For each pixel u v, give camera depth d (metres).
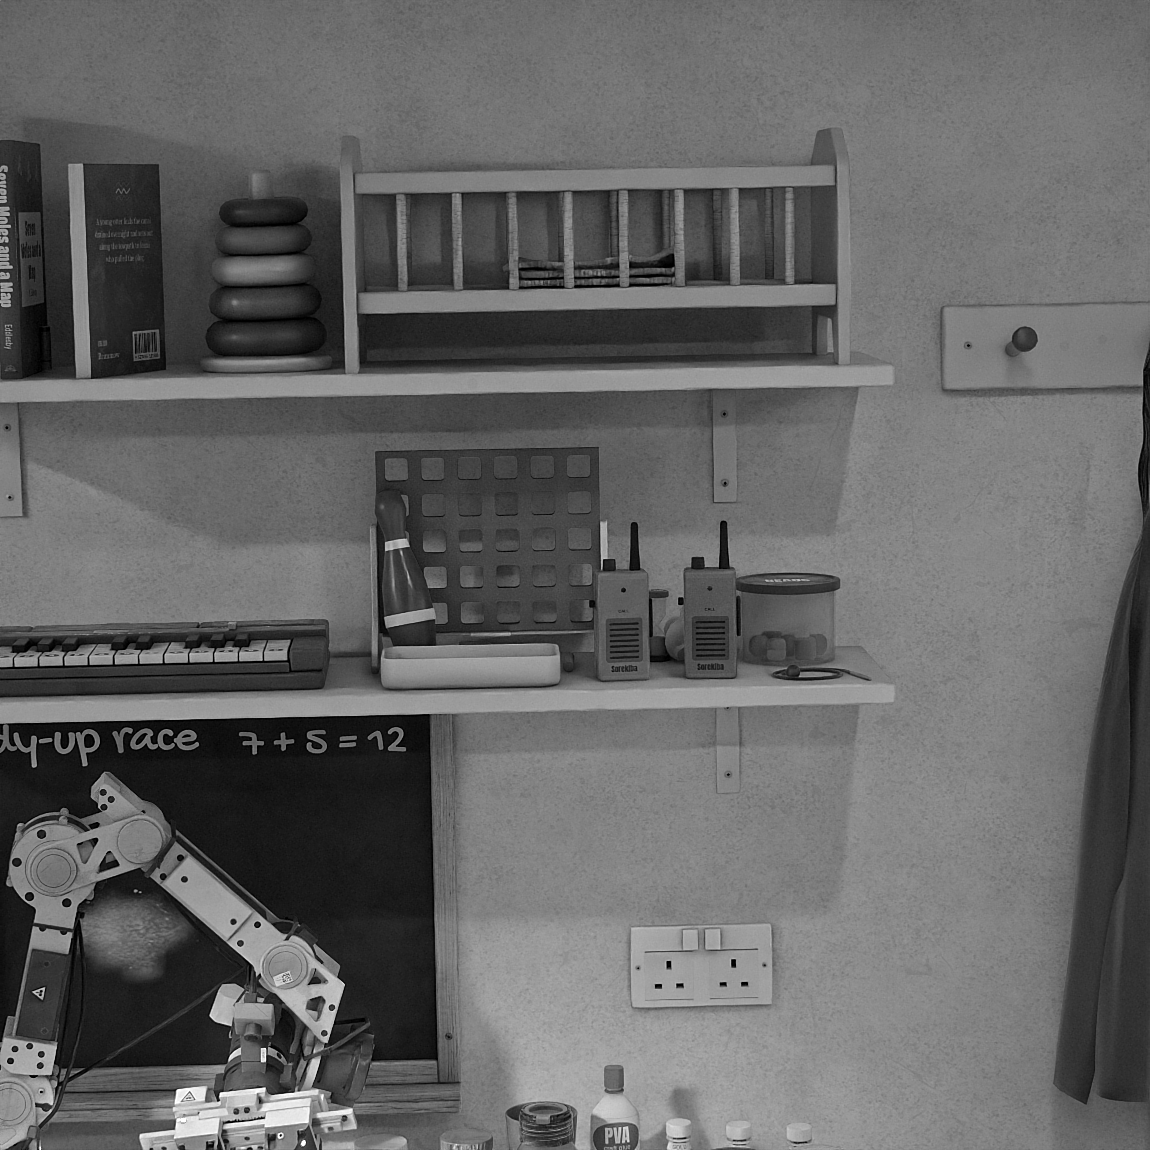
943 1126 3.074
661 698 2.763
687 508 2.983
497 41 2.917
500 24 2.915
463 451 2.891
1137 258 2.965
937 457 2.984
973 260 2.960
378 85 2.919
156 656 2.779
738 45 2.926
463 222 2.939
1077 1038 2.974
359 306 2.719
